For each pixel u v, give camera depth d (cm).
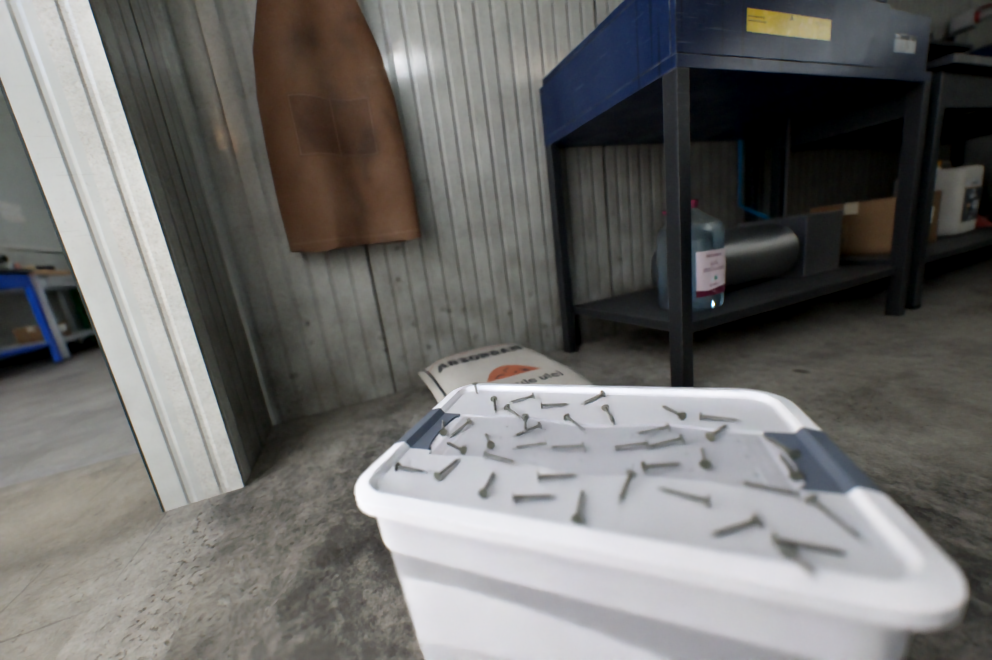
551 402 49.4
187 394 74.2
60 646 48.6
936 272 190.7
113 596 55.7
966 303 134.9
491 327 136.0
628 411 44.1
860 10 97.8
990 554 43.4
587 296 150.2
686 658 37.4
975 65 121.3
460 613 33.6
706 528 25.7
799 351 112.4
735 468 31.7
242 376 95.5
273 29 92.9
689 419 40.3
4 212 375.8
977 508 49.7
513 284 136.7
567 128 115.9
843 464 29.0
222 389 80.7
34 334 338.9
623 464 34.8
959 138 226.6
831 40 95.3
